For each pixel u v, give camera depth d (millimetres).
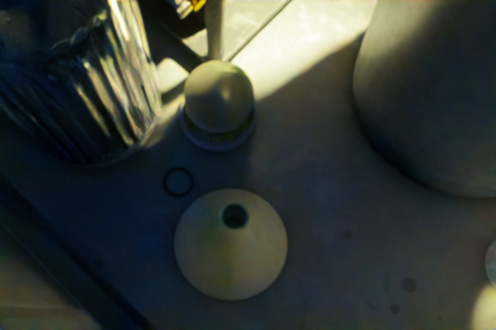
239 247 352
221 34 398
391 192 427
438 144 342
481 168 339
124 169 439
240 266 368
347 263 412
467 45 248
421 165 388
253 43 468
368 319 400
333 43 466
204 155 440
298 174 433
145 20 478
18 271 378
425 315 400
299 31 470
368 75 387
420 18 276
